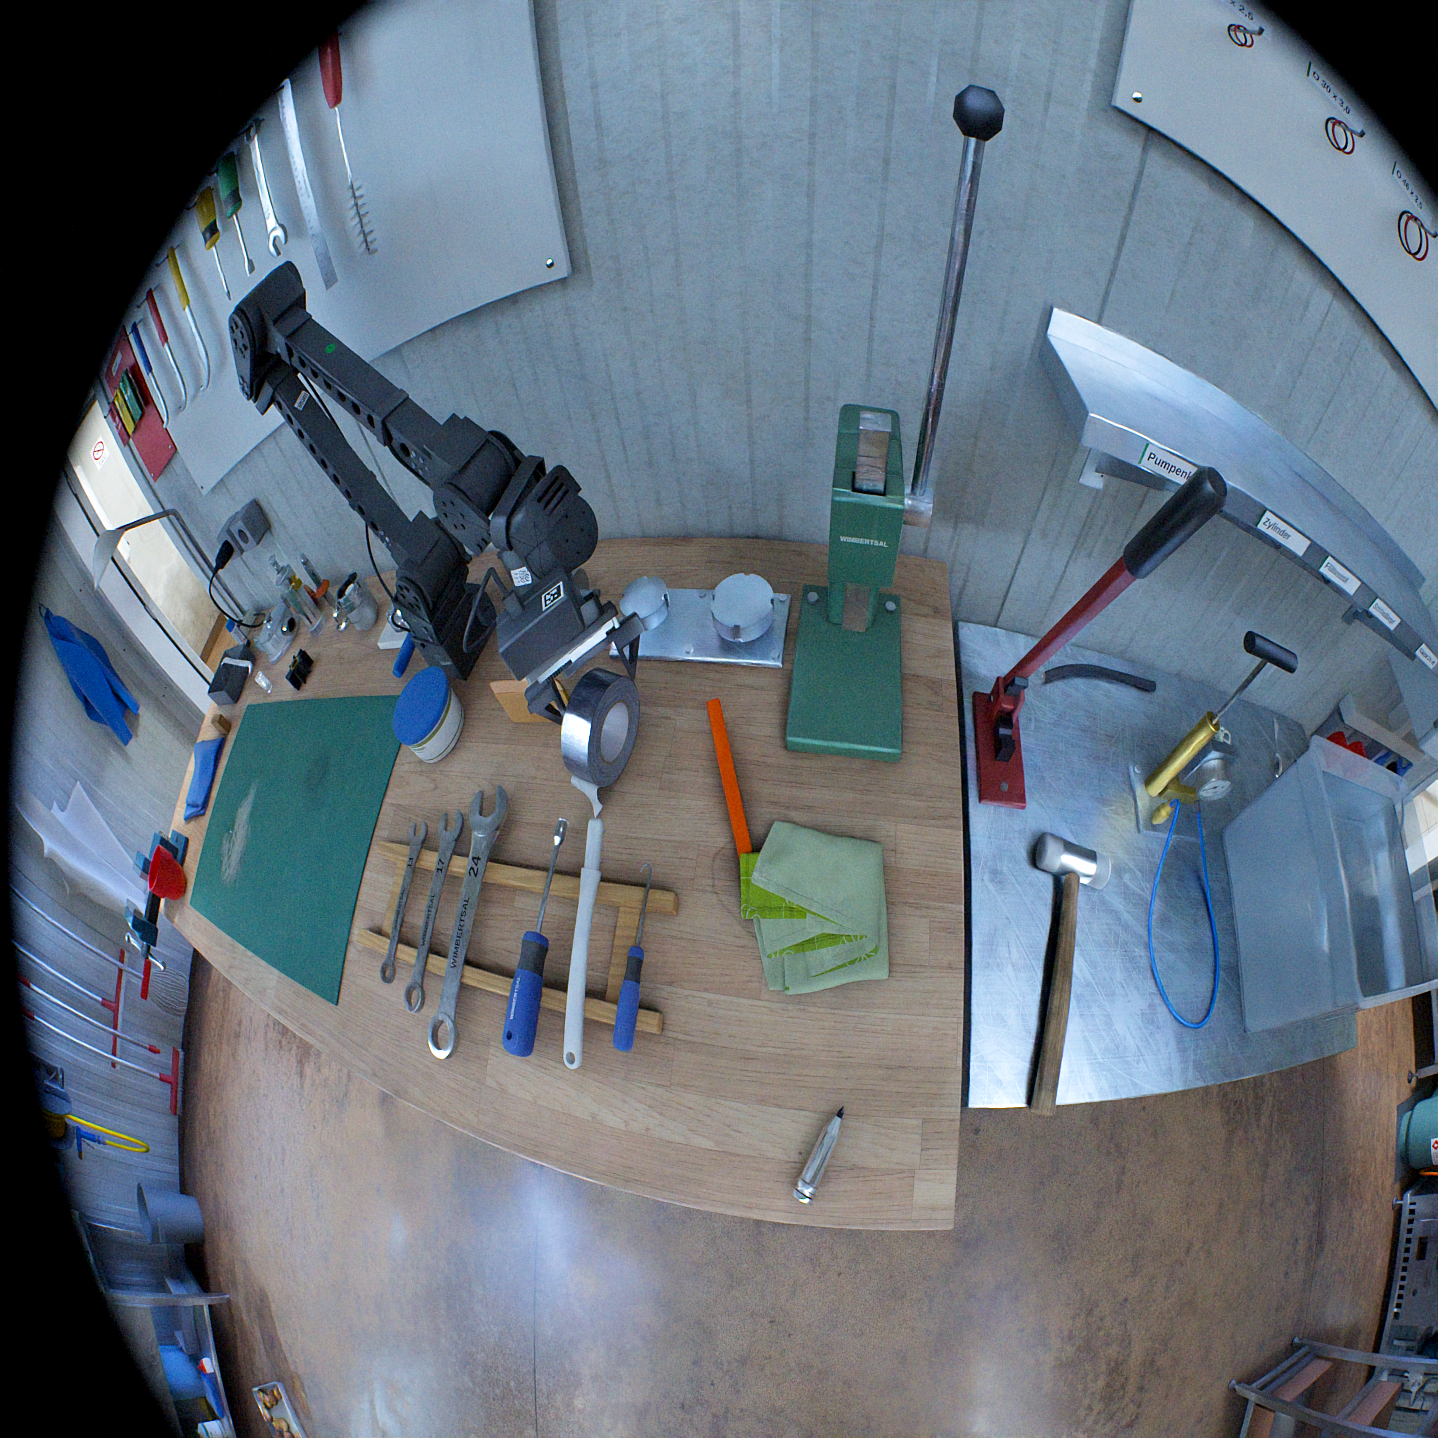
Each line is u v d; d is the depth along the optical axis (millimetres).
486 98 152
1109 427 335
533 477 384
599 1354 985
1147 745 718
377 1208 1028
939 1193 424
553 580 346
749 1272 1107
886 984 492
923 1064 466
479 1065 442
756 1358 1019
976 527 645
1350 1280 869
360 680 609
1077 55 135
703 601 636
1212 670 754
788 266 385
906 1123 447
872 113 240
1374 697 635
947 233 335
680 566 669
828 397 516
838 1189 425
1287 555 486
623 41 156
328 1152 1054
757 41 178
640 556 677
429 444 300
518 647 333
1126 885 638
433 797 543
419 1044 442
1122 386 366
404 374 411
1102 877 604
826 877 507
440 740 538
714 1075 458
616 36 149
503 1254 1056
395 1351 849
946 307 266
